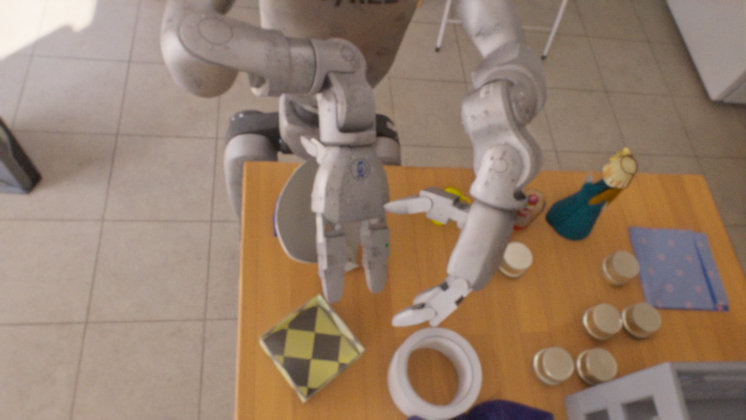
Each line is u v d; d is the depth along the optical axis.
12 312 1.404
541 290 0.741
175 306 1.487
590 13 2.405
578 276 0.762
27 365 1.353
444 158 1.887
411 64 2.065
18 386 1.328
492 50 0.638
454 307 0.527
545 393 0.675
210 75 0.516
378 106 1.941
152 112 1.758
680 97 2.258
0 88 1.698
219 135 1.764
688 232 0.826
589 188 0.689
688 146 2.133
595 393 0.610
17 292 1.428
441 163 1.875
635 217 0.829
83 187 1.597
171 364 1.416
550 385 0.679
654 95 2.234
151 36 1.900
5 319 1.393
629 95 2.206
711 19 2.223
